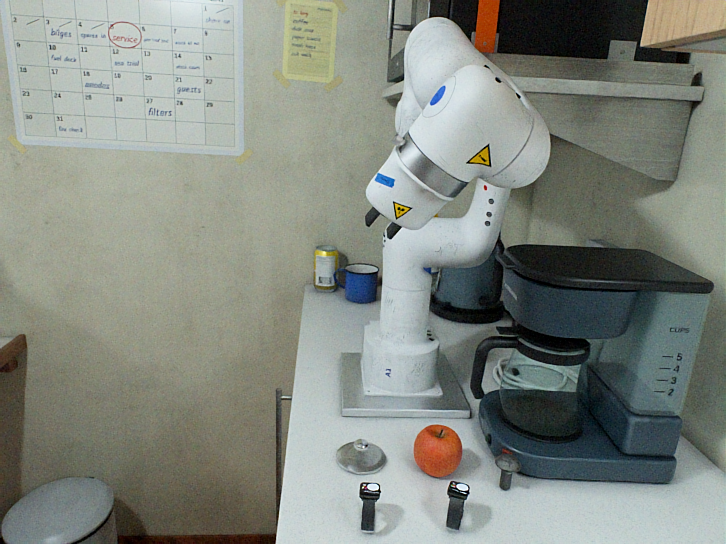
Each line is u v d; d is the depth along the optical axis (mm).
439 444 660
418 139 470
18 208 1314
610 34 770
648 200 898
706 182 763
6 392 1457
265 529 1651
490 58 739
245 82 1263
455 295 1199
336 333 1108
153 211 1338
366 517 566
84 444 1521
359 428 776
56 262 1360
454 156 460
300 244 1389
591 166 1091
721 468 722
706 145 765
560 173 1233
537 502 642
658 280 610
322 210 1366
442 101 454
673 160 817
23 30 1198
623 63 754
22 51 1210
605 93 760
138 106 1261
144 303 1408
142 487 1576
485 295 1191
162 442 1536
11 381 1448
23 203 1311
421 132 469
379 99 1295
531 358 691
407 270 803
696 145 785
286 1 1217
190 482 1582
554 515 622
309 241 1388
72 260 1361
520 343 705
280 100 1280
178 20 1213
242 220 1360
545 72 750
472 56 522
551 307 625
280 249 1389
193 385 1489
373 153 1332
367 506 568
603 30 768
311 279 1420
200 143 1296
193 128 1285
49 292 1382
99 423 1504
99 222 1337
